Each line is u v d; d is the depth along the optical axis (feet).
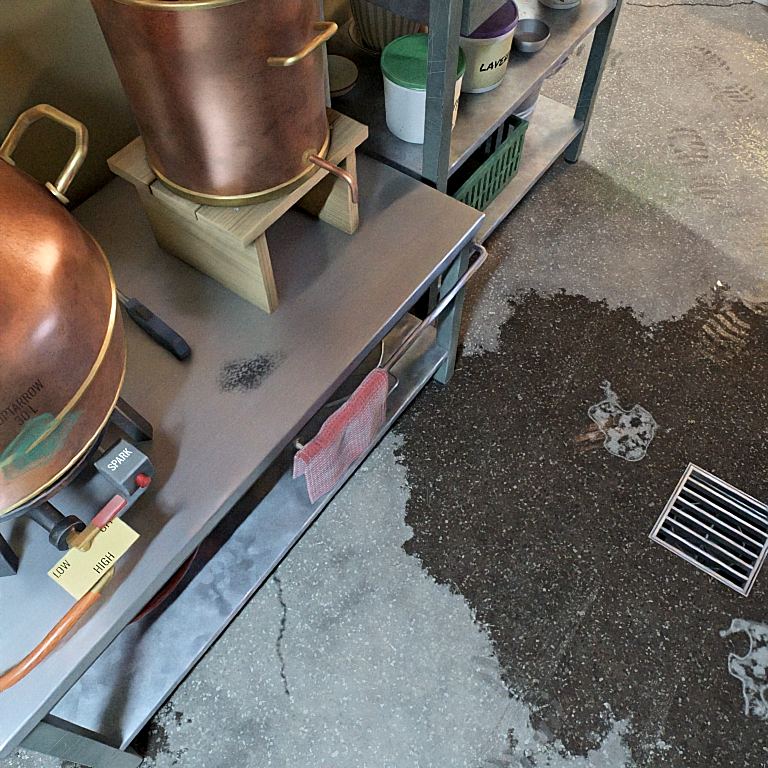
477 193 5.360
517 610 4.492
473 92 4.713
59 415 2.314
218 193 3.133
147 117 2.910
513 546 4.708
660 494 4.894
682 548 5.196
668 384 5.355
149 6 2.414
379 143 4.477
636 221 6.227
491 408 5.256
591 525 4.781
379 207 4.049
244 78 2.689
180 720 4.172
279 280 3.774
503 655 4.351
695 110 6.997
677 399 5.287
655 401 5.279
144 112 2.897
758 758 4.053
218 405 3.377
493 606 4.505
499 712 4.185
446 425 5.184
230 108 2.773
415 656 4.351
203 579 4.140
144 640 3.964
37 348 2.183
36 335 2.175
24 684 2.737
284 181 3.178
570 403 5.274
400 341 5.012
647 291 5.821
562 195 6.398
